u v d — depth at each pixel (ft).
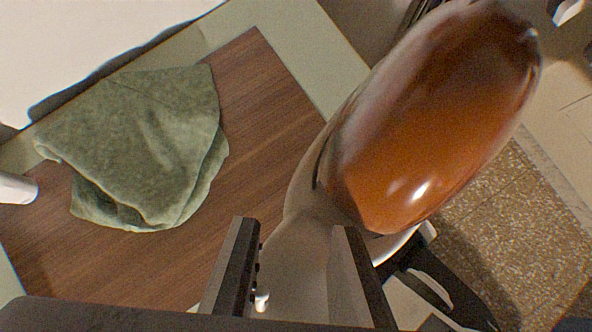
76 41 1.483
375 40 3.696
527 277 4.244
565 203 4.386
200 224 1.626
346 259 0.325
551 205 4.385
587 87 3.444
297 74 1.745
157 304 1.569
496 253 4.301
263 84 1.735
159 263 1.599
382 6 3.053
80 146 1.578
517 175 4.459
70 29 1.415
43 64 1.480
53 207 1.652
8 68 1.391
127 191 1.487
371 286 0.288
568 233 4.322
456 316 3.664
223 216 1.630
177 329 0.178
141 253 1.608
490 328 3.636
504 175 4.462
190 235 1.618
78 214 1.612
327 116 1.705
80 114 1.663
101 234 1.627
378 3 2.952
